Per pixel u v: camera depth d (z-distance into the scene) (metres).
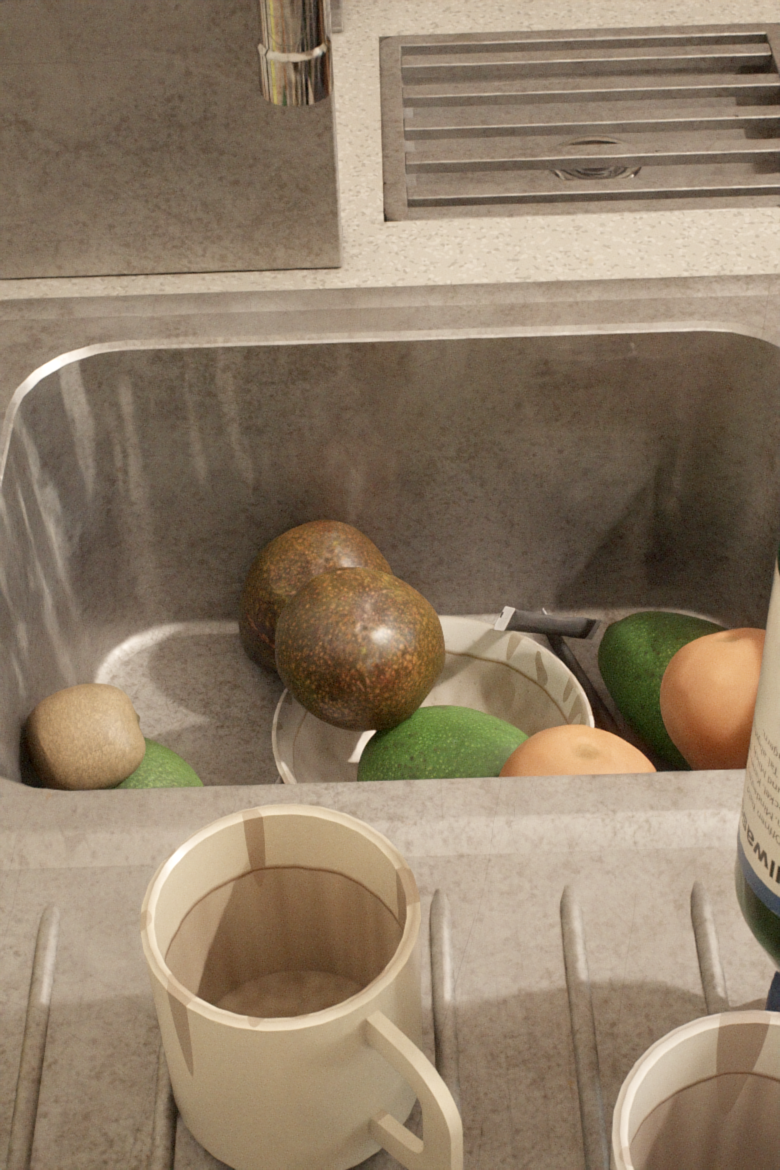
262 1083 0.572
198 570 1.008
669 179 1.016
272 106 0.904
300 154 0.921
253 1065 0.566
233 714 0.986
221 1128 0.599
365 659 0.842
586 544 1.002
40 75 0.891
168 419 0.950
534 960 0.673
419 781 0.724
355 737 0.944
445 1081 0.636
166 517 0.987
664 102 1.125
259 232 0.950
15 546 0.872
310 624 0.849
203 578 1.012
